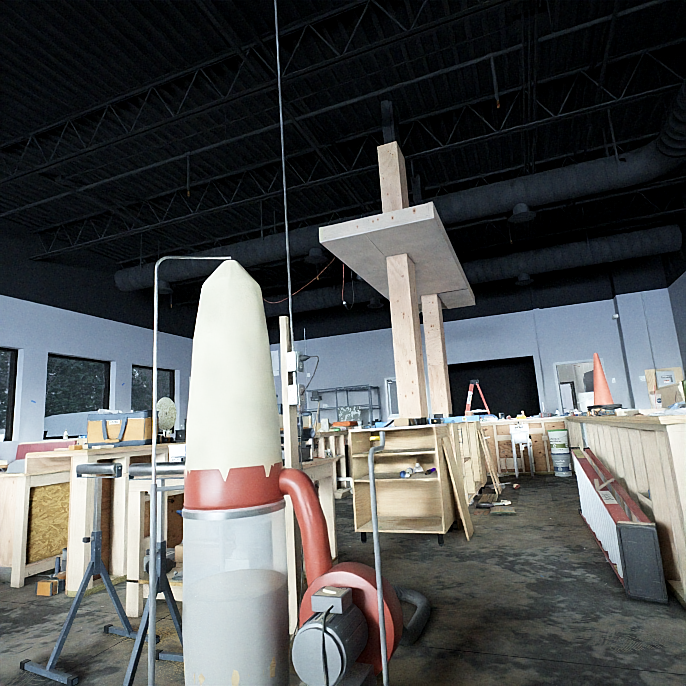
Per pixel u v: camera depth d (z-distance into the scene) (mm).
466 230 8912
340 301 9790
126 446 3646
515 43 4568
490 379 12407
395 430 4594
